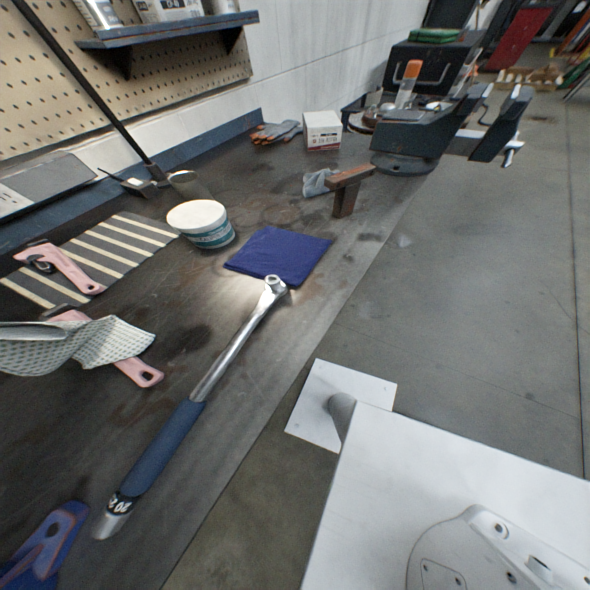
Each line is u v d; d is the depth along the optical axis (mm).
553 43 5674
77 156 446
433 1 1433
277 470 846
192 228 331
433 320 1192
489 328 1152
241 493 811
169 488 208
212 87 578
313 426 917
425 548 196
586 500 216
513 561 167
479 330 1148
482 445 245
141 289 353
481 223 1645
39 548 177
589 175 1969
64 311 321
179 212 356
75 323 225
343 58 1009
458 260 1438
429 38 1122
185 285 354
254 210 468
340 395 930
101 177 497
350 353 1104
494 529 203
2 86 327
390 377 1029
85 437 235
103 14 333
